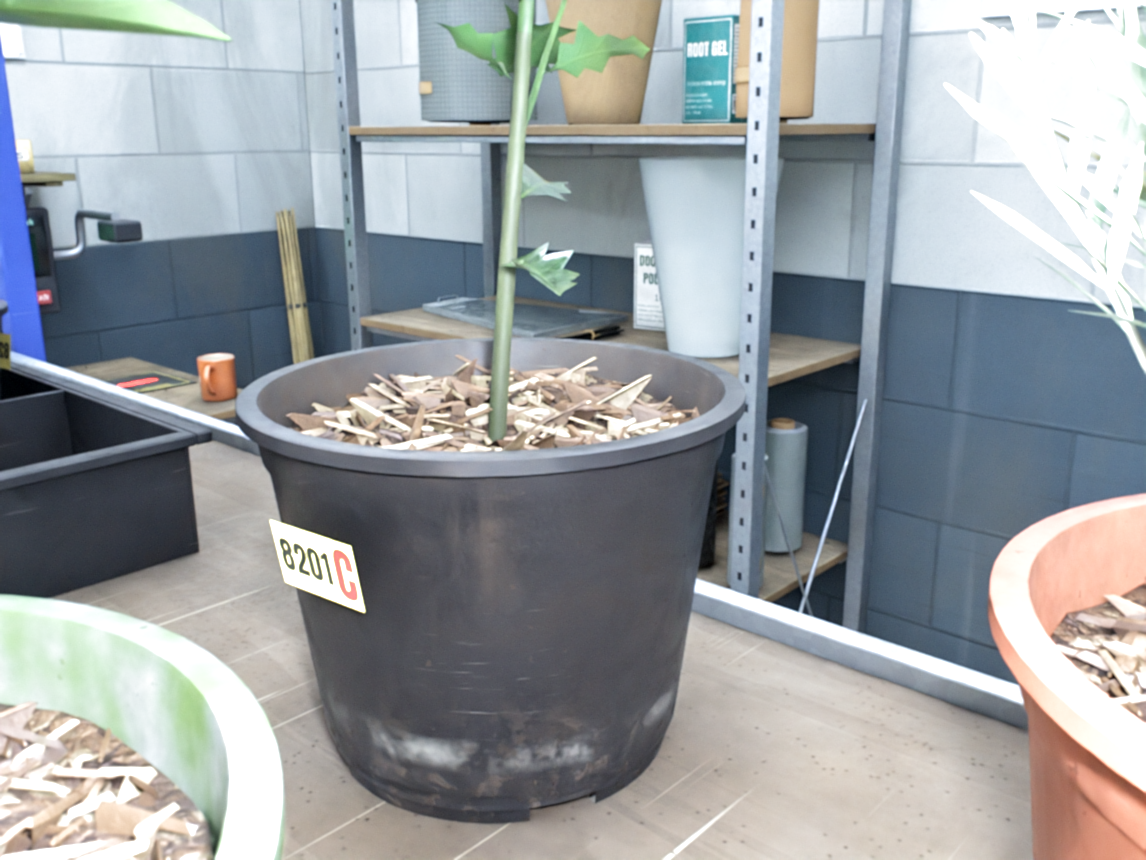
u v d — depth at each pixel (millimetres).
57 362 2764
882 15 1949
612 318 2339
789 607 2353
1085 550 237
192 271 2997
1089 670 212
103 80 2727
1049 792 190
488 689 319
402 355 429
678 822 342
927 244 1978
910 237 1997
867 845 331
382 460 287
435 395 397
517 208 347
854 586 2185
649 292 2245
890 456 2115
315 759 377
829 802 352
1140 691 202
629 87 2028
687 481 325
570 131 1901
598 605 318
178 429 548
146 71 2804
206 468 702
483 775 331
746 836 335
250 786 143
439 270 2918
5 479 474
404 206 2964
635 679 339
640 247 2231
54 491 500
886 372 2085
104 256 2807
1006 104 1834
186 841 154
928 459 2062
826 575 2272
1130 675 206
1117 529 243
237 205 3064
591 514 304
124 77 2765
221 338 3099
